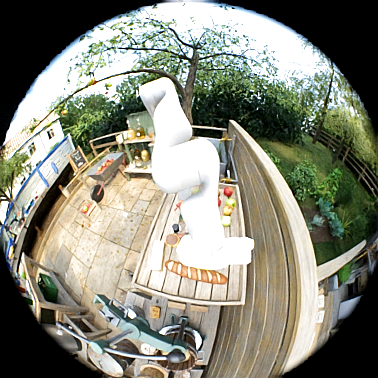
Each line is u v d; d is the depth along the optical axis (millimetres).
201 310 577
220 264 165
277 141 3424
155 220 671
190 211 177
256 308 294
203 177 151
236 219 711
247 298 408
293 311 115
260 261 434
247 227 699
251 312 309
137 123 1815
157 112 170
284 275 241
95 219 1573
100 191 1793
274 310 191
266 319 200
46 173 1043
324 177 2468
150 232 614
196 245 188
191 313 586
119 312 240
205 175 149
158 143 147
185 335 360
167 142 166
